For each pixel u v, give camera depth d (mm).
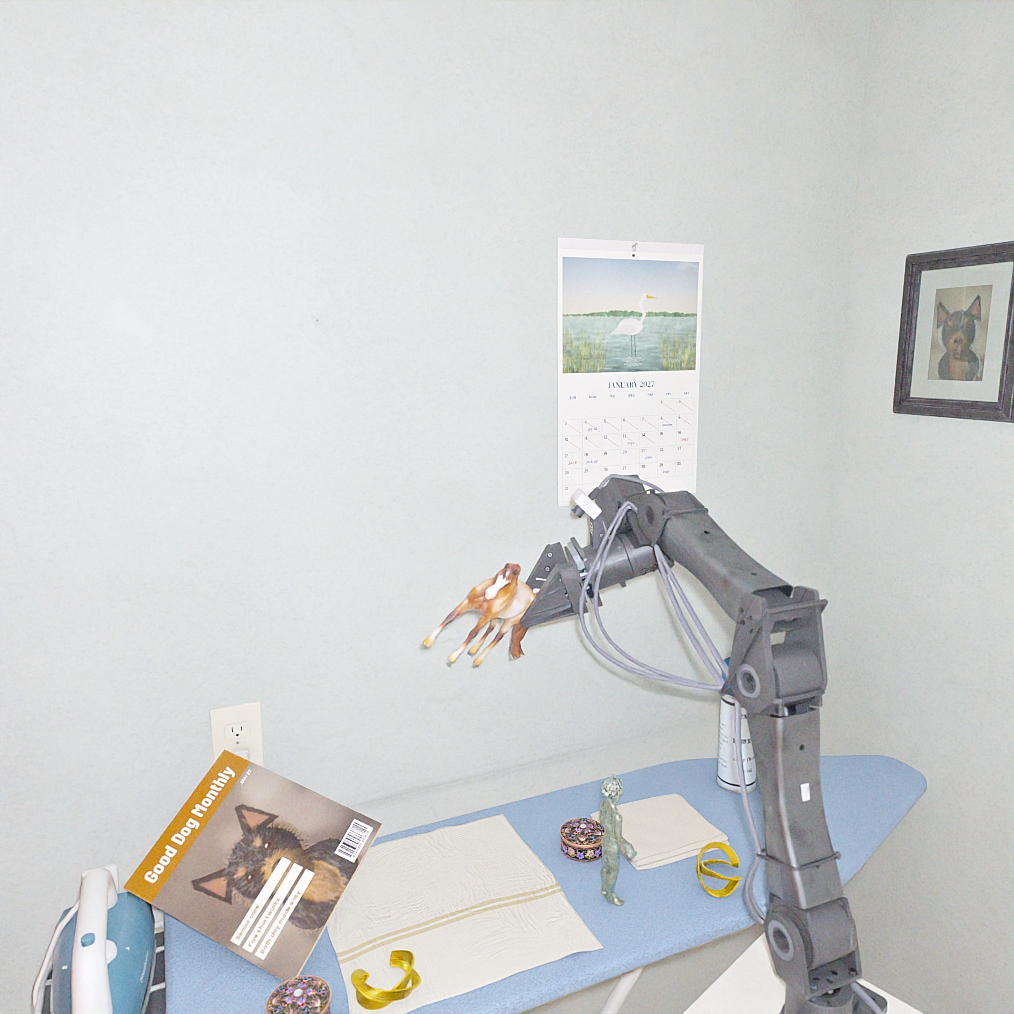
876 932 1609
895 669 1506
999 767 1336
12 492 1024
